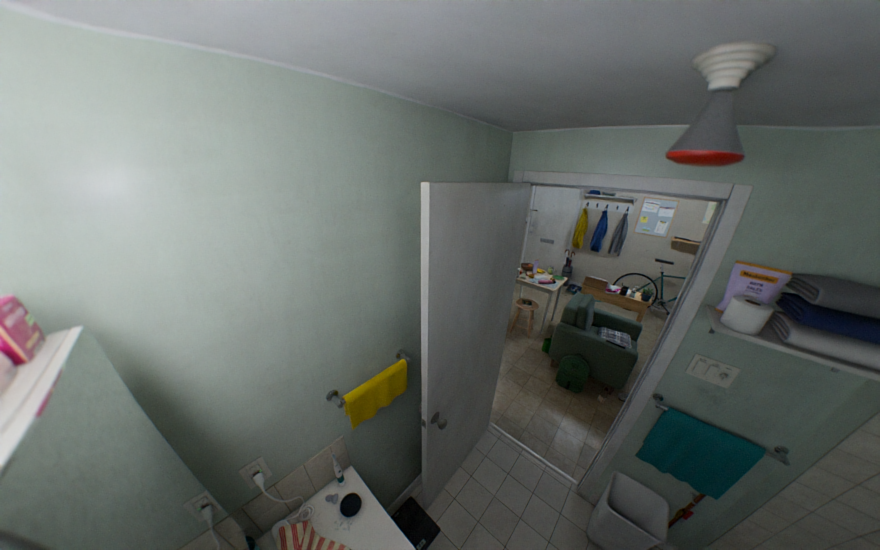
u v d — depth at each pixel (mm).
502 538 1371
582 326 2518
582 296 2808
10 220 277
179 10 282
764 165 695
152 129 372
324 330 765
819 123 561
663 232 3744
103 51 298
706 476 966
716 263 848
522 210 1269
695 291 915
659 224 3752
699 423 959
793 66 337
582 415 2194
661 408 1058
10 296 217
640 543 1086
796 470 743
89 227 345
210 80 409
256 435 682
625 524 1117
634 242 4073
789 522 762
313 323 729
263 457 718
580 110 785
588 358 2417
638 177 946
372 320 906
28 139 271
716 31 295
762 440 860
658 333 3427
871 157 535
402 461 1402
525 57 455
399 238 888
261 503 744
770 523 805
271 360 661
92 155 325
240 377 609
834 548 691
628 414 1227
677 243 3663
